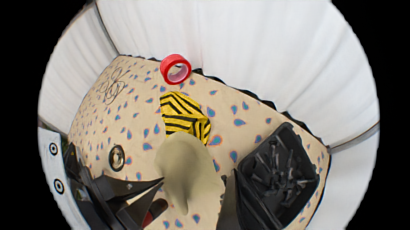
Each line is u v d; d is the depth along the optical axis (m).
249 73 0.309
